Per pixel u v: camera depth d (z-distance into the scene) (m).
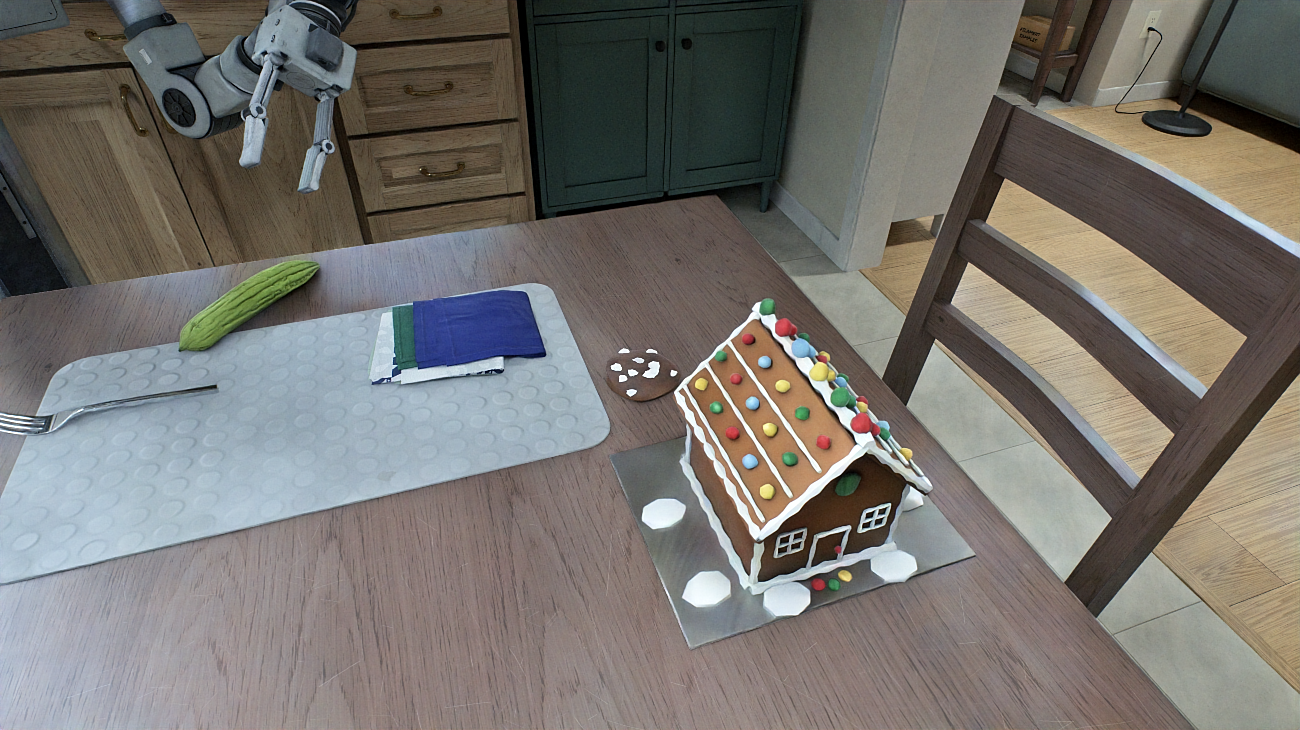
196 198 1.759
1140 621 1.394
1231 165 3.027
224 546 0.592
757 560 0.546
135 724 0.483
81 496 0.625
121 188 1.694
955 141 2.269
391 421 0.703
